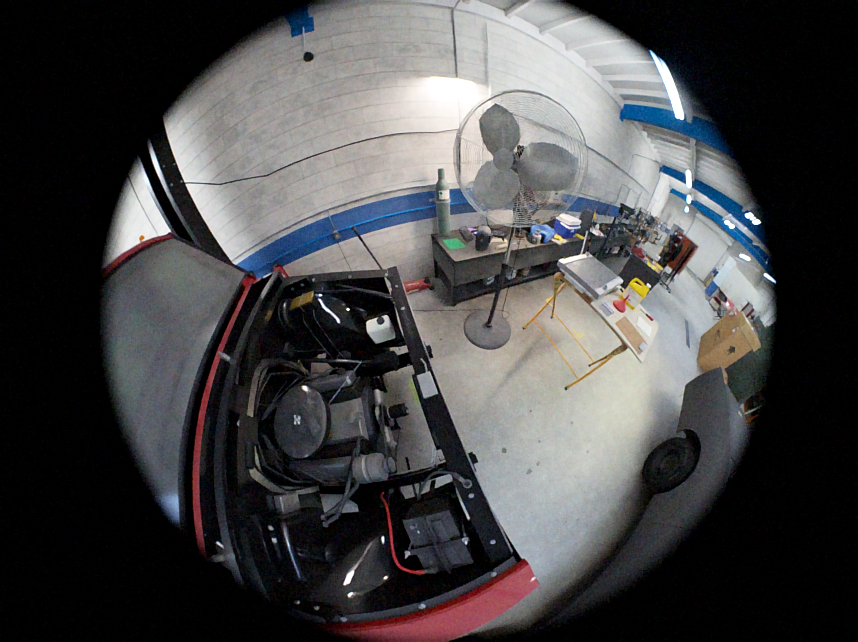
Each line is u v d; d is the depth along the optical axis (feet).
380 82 2.202
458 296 7.920
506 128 1.568
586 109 3.057
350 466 1.700
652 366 4.424
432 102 3.229
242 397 1.026
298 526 0.592
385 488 2.188
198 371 0.731
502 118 1.607
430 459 4.068
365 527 1.076
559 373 5.434
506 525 2.361
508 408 4.921
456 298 7.851
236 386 0.999
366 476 1.541
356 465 1.627
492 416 4.819
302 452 1.469
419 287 8.726
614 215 10.550
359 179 4.809
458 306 8.077
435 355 6.490
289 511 0.725
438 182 5.455
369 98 2.589
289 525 0.521
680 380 3.221
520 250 6.538
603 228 9.547
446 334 7.092
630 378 4.493
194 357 0.940
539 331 6.789
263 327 1.737
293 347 2.535
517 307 7.788
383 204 5.917
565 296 8.075
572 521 1.835
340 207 5.315
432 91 2.865
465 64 1.994
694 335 4.263
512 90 1.056
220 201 2.439
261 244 4.644
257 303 1.726
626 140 4.065
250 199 3.230
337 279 3.106
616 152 5.106
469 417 4.882
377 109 3.004
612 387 4.525
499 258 6.625
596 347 5.847
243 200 3.072
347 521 1.137
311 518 0.816
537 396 5.027
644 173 6.467
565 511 2.179
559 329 6.738
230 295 1.875
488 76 2.391
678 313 5.962
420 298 8.608
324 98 2.019
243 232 3.846
